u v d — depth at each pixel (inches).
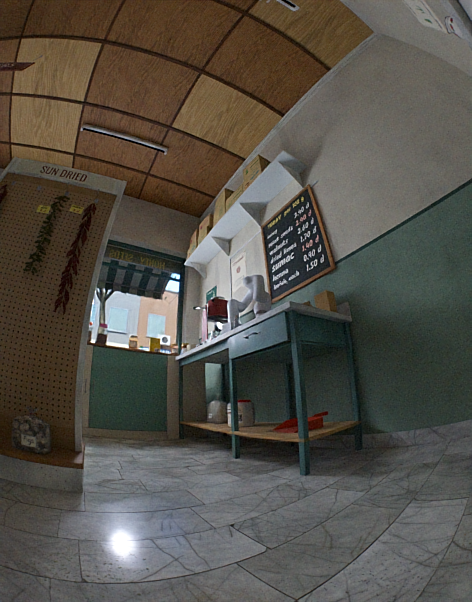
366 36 48.26
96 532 13.03
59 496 18.04
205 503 24.51
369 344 50.36
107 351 80.96
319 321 50.82
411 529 10.05
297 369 41.48
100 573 7.18
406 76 40.42
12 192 35.01
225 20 50.15
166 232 145.24
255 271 96.84
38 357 30.92
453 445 24.82
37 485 18.16
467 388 28.48
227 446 66.91
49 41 37.48
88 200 45.61
